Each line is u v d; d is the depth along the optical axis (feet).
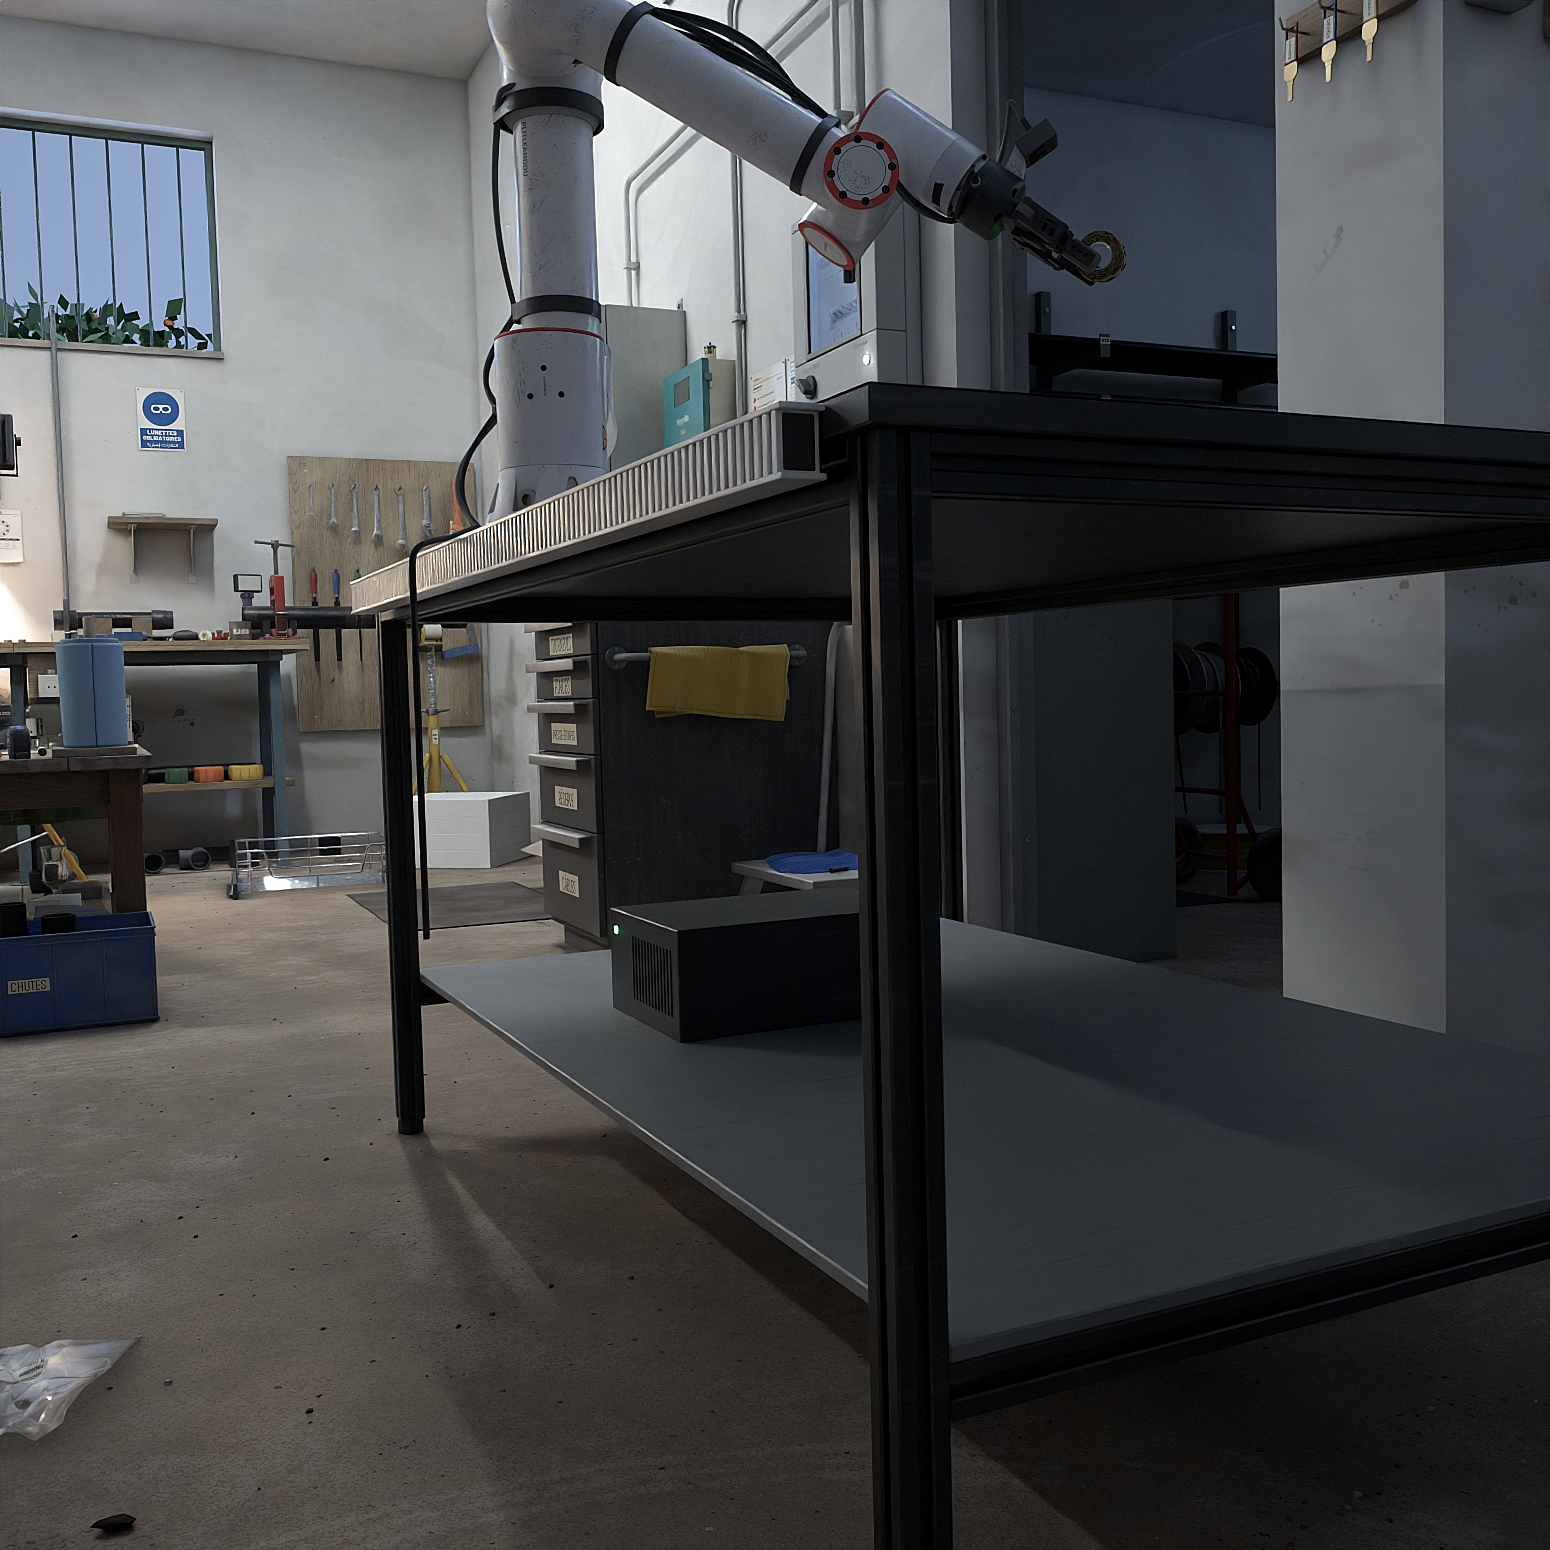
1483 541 5.104
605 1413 4.265
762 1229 5.694
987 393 2.835
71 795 10.413
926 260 10.244
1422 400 6.527
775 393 12.524
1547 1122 4.253
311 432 20.849
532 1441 4.116
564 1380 4.478
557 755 11.819
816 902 6.112
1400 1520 3.620
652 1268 5.335
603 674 10.984
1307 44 6.956
